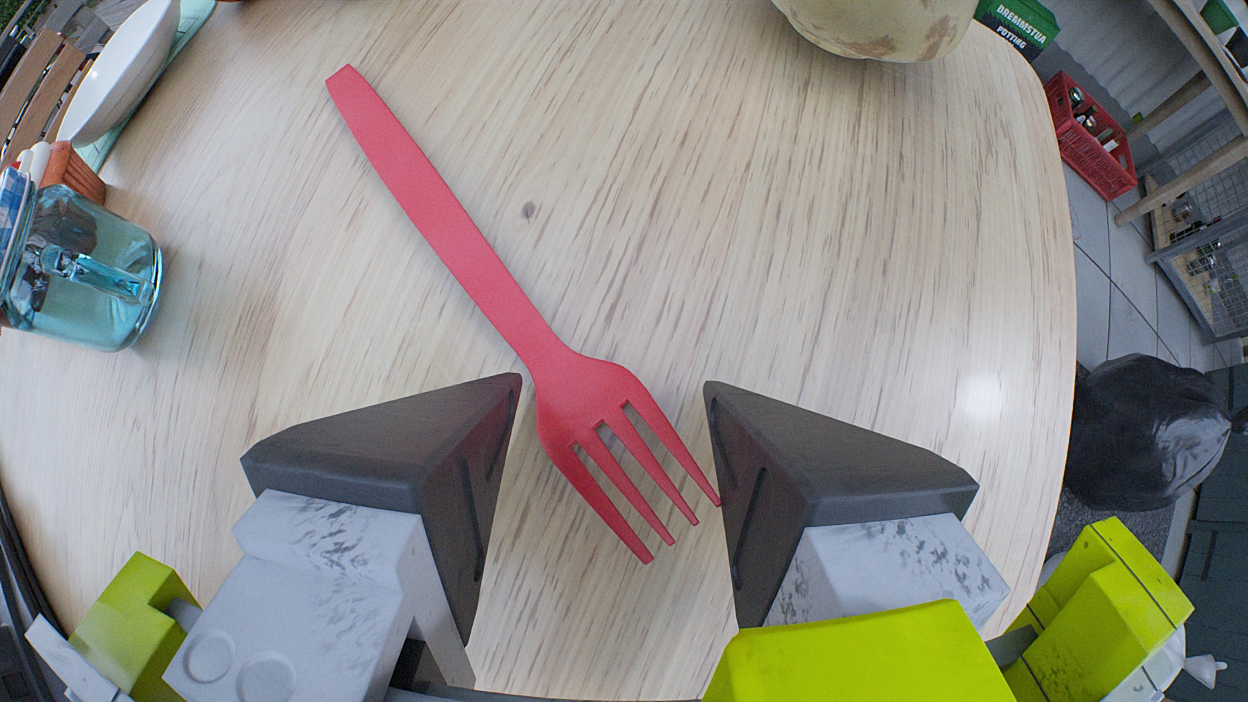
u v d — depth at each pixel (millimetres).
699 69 131
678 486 110
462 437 59
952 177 124
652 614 104
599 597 105
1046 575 669
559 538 108
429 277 120
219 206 128
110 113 119
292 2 149
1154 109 646
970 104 130
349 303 119
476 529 67
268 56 142
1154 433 486
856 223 121
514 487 110
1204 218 751
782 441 61
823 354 114
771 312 116
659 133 126
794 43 133
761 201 122
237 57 144
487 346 116
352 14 143
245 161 131
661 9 136
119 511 108
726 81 130
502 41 135
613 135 126
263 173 129
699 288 118
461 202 123
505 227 122
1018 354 113
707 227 121
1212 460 352
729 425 79
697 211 121
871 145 125
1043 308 116
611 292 118
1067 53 845
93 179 123
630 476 110
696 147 125
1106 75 772
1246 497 432
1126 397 591
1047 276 118
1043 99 133
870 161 124
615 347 116
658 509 109
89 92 126
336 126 131
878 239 120
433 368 115
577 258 120
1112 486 609
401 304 119
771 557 54
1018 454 108
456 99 130
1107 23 601
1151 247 910
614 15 136
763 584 55
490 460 77
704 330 116
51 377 119
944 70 133
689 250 120
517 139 127
